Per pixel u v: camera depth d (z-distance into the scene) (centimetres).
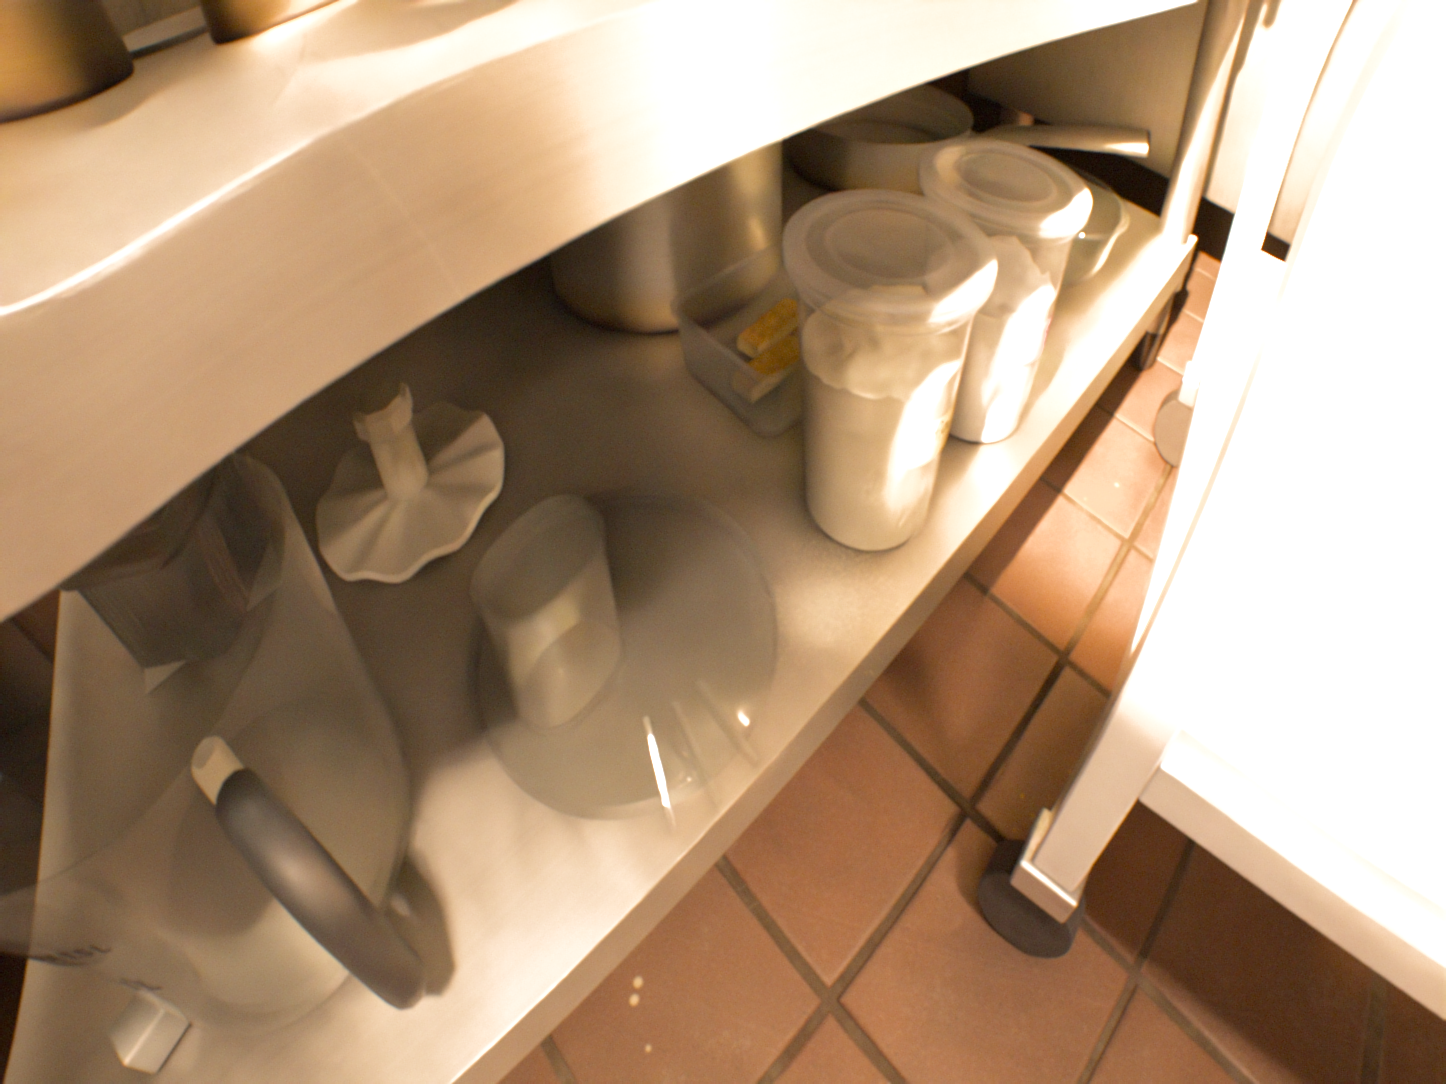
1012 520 64.2
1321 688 25.1
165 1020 24.1
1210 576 20.8
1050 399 50.4
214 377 9.8
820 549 42.4
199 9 33.9
